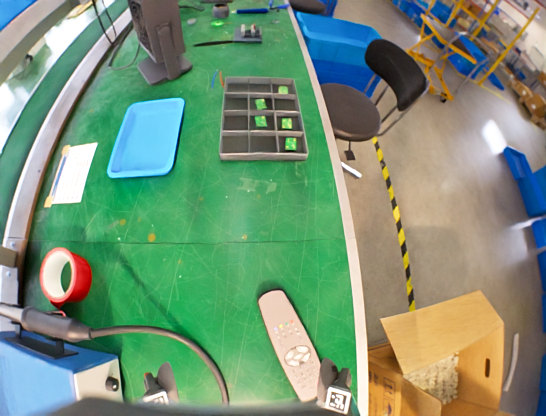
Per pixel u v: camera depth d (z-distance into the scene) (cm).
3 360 14.1
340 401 12.8
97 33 63.4
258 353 32.3
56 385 15.5
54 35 67.0
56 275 31.0
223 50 57.8
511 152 176.4
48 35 68.1
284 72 55.5
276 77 54.4
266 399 29.5
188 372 30.0
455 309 55.5
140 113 45.8
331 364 16.6
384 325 54.0
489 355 48.7
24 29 13.2
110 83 50.5
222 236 38.5
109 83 50.5
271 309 33.3
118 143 40.0
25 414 11.9
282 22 68.5
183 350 31.2
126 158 41.7
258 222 39.9
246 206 40.8
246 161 44.0
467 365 57.7
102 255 34.9
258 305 33.8
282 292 34.5
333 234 40.4
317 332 34.2
